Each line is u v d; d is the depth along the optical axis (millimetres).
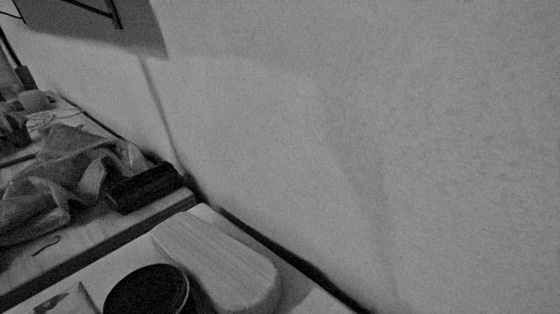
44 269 423
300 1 228
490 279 220
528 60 149
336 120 256
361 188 272
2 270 430
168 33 395
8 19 1434
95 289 385
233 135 394
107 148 685
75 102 1149
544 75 147
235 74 330
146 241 452
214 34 324
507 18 148
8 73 2128
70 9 654
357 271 334
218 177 493
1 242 462
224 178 477
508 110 165
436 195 220
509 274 208
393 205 254
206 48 347
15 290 404
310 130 285
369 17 196
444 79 181
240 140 387
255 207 445
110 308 298
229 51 319
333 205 311
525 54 149
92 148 675
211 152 468
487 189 192
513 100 161
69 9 659
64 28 764
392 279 298
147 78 518
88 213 526
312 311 331
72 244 462
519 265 200
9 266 435
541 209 175
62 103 1145
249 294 313
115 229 482
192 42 363
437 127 197
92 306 363
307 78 258
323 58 237
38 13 902
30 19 1037
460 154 194
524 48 148
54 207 545
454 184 206
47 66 1238
